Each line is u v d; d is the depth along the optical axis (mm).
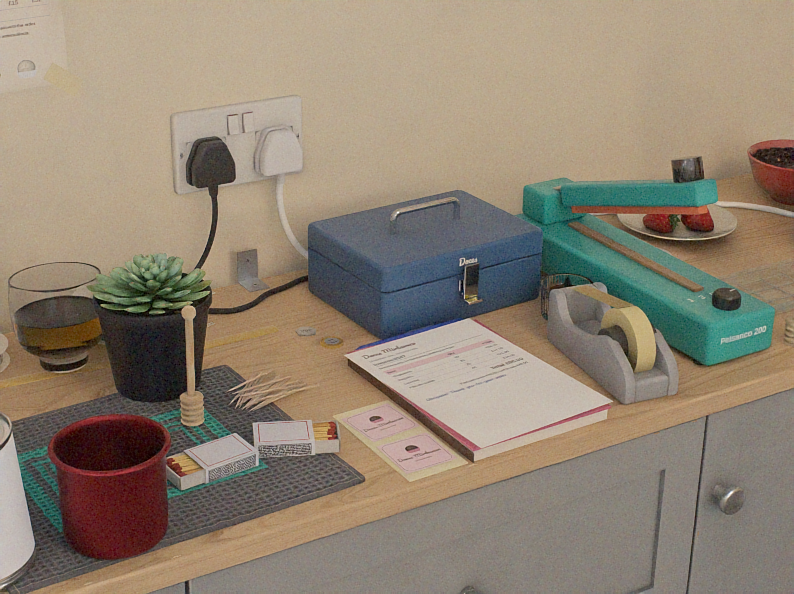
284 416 1269
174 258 1307
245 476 1176
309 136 1543
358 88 1553
